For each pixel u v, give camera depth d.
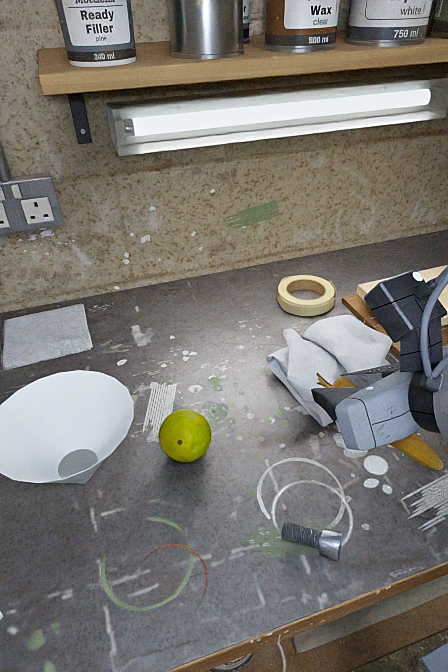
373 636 1.011
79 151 0.773
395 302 0.316
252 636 0.443
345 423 0.325
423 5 0.558
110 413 0.528
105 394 0.533
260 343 0.803
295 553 0.505
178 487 0.576
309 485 0.574
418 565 0.492
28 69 0.684
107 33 0.481
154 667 0.425
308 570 0.491
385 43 0.577
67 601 0.472
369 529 0.526
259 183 0.913
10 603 0.472
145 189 0.848
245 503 0.556
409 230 1.113
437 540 0.514
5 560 0.508
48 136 0.745
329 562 0.497
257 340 0.810
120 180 0.823
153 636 0.445
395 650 0.991
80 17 0.469
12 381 0.741
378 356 0.702
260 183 0.914
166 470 0.597
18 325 0.859
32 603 0.472
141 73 0.491
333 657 0.982
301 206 0.976
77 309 0.895
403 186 1.029
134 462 0.609
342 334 0.728
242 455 0.613
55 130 0.743
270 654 0.989
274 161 0.895
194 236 0.938
